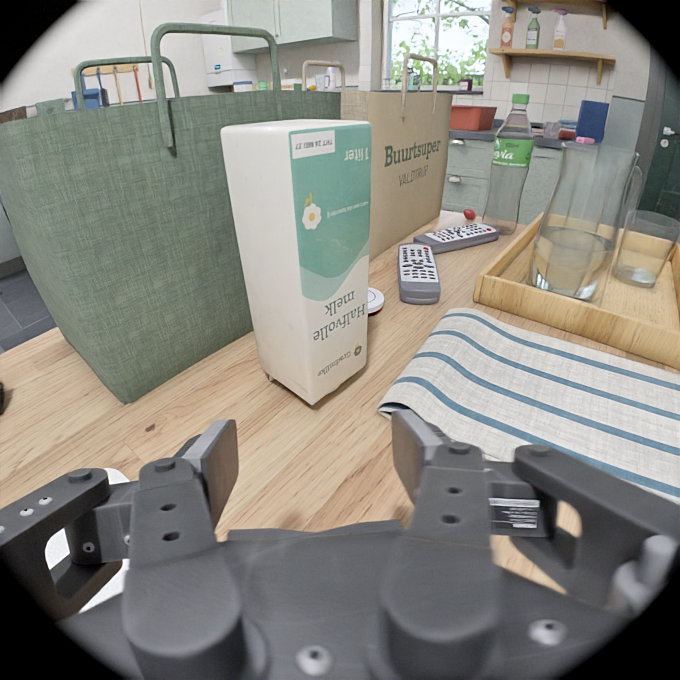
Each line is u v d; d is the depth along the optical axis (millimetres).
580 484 67
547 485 73
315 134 199
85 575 69
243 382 342
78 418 302
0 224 2613
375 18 2758
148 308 301
